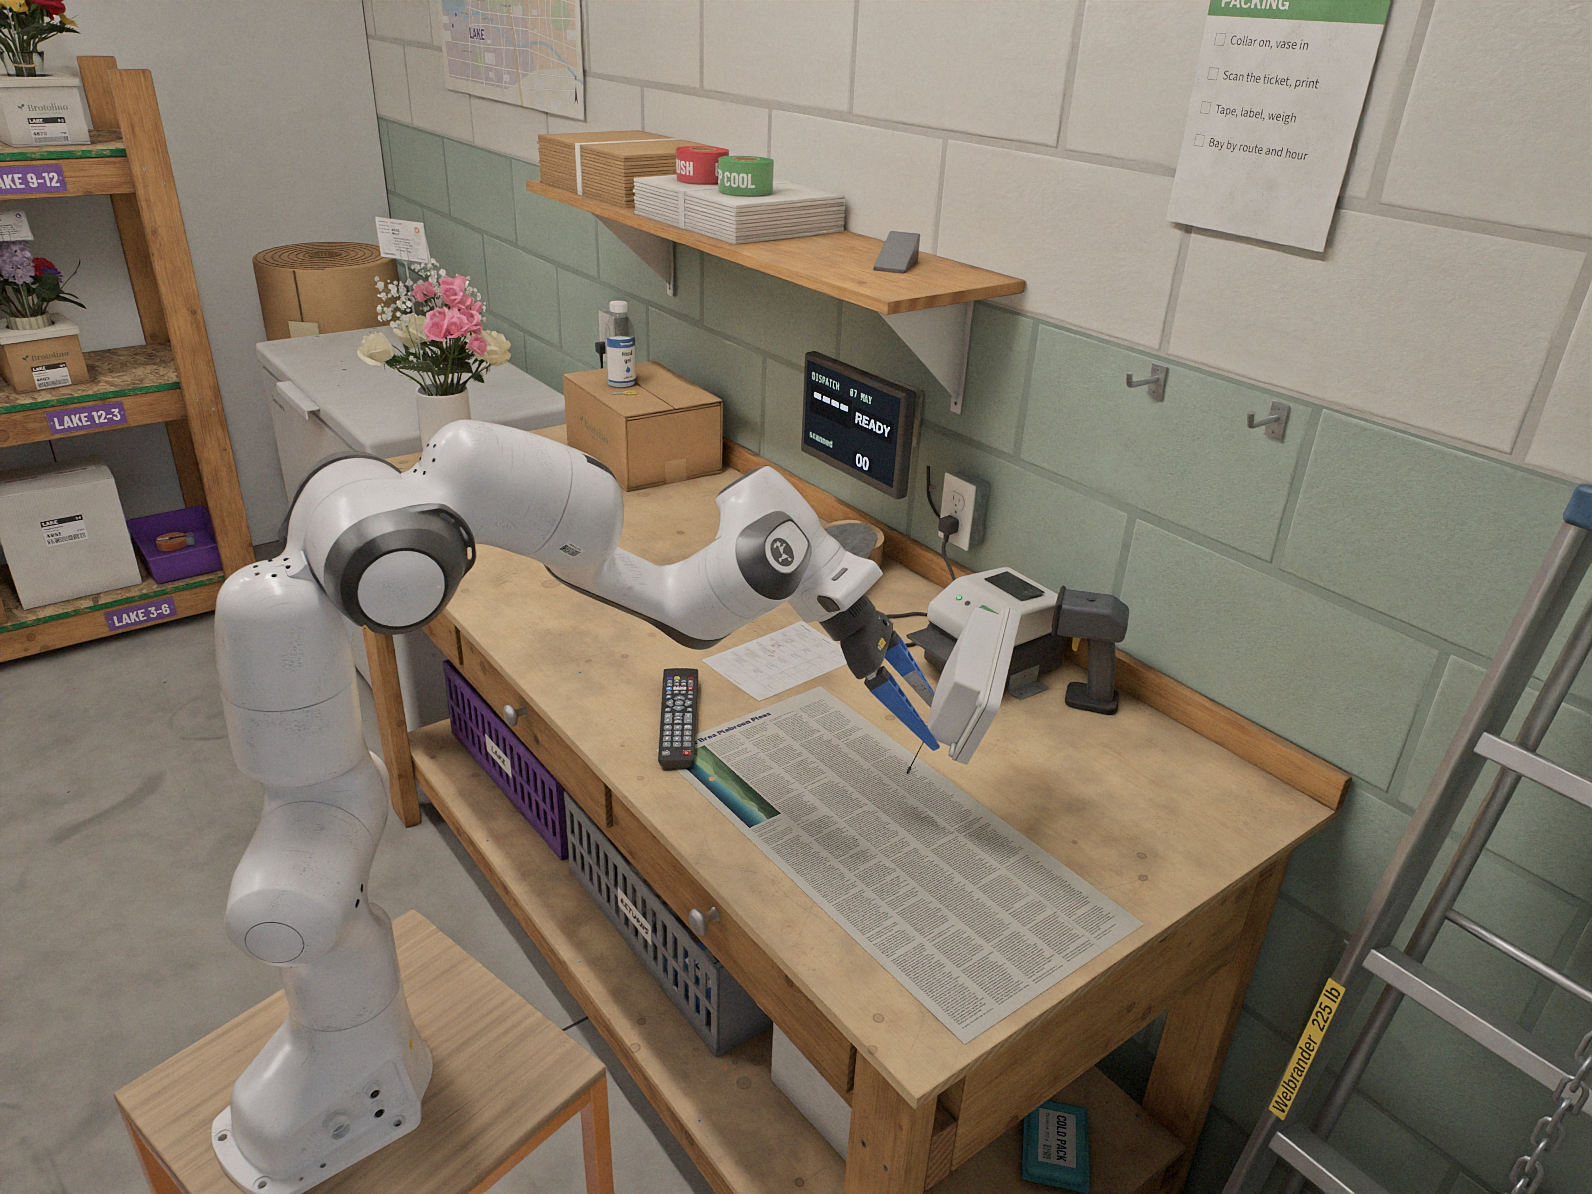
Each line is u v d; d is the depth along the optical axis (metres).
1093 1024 1.315
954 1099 1.192
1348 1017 1.318
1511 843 1.296
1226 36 1.308
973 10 1.592
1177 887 1.309
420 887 2.460
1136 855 1.355
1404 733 1.365
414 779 2.585
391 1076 1.177
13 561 3.086
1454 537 1.256
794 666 1.700
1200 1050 1.678
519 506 0.974
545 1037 1.303
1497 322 1.165
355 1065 1.148
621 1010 1.940
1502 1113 1.393
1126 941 1.230
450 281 2.128
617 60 2.362
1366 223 1.243
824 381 1.881
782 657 1.721
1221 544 1.502
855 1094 1.202
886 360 1.935
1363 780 1.426
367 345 2.122
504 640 1.732
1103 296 1.545
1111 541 1.648
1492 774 1.292
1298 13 1.237
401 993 1.189
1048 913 1.262
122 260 3.290
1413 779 1.371
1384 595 1.338
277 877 0.978
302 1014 1.124
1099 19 1.438
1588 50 1.044
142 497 3.583
